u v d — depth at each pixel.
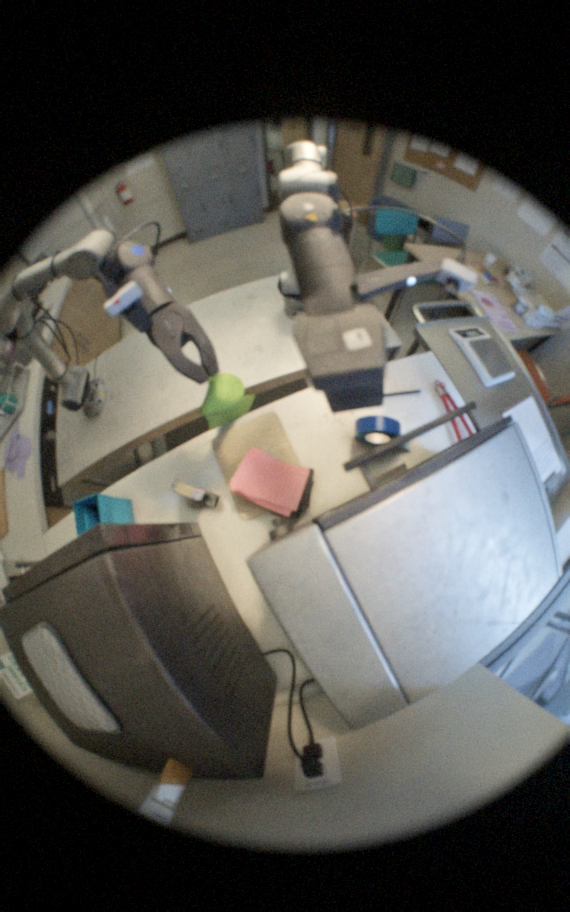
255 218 1.698
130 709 0.163
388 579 0.247
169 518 0.485
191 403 0.551
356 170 1.034
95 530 0.193
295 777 0.185
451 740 0.163
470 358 0.587
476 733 0.149
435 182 0.690
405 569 0.248
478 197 0.538
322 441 0.507
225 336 0.577
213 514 0.487
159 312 0.247
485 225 0.756
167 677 0.175
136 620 0.184
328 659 0.235
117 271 0.187
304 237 0.169
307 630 0.240
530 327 0.786
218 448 0.499
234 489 0.442
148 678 0.172
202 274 1.649
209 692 0.215
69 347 0.792
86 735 0.140
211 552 0.477
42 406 0.578
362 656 0.235
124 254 0.169
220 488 0.493
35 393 0.532
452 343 0.609
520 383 0.601
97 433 0.543
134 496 0.490
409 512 0.256
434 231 0.969
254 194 1.325
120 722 0.157
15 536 0.464
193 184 0.911
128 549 0.228
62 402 0.423
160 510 0.487
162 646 0.197
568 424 1.160
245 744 0.190
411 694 0.226
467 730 0.164
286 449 0.500
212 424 0.450
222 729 0.182
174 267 1.684
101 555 0.189
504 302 0.801
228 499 0.491
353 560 0.250
